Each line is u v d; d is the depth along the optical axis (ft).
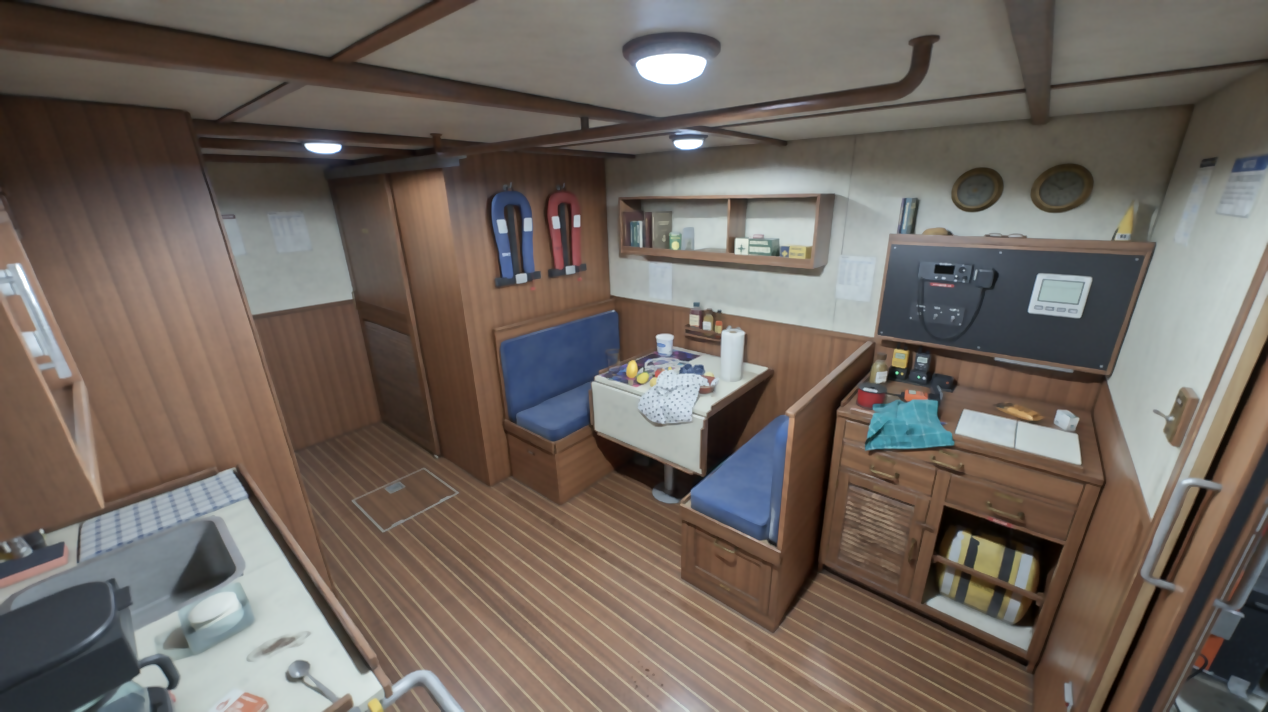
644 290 10.303
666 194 9.260
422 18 2.095
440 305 8.675
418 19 2.106
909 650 5.886
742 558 6.177
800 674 5.618
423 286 8.915
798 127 5.997
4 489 1.458
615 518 8.399
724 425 9.871
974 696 5.337
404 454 10.647
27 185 3.562
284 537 3.707
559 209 9.360
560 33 2.389
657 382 7.689
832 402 6.176
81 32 2.014
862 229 7.139
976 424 5.623
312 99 3.816
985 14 2.240
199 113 4.315
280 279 9.994
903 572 6.202
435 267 8.408
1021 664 5.686
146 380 4.267
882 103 4.465
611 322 10.811
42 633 2.018
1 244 2.337
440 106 4.204
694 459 7.361
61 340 2.546
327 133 5.421
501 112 4.554
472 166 7.775
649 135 6.412
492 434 9.164
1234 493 2.641
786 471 5.347
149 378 4.279
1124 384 4.801
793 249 7.466
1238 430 2.753
